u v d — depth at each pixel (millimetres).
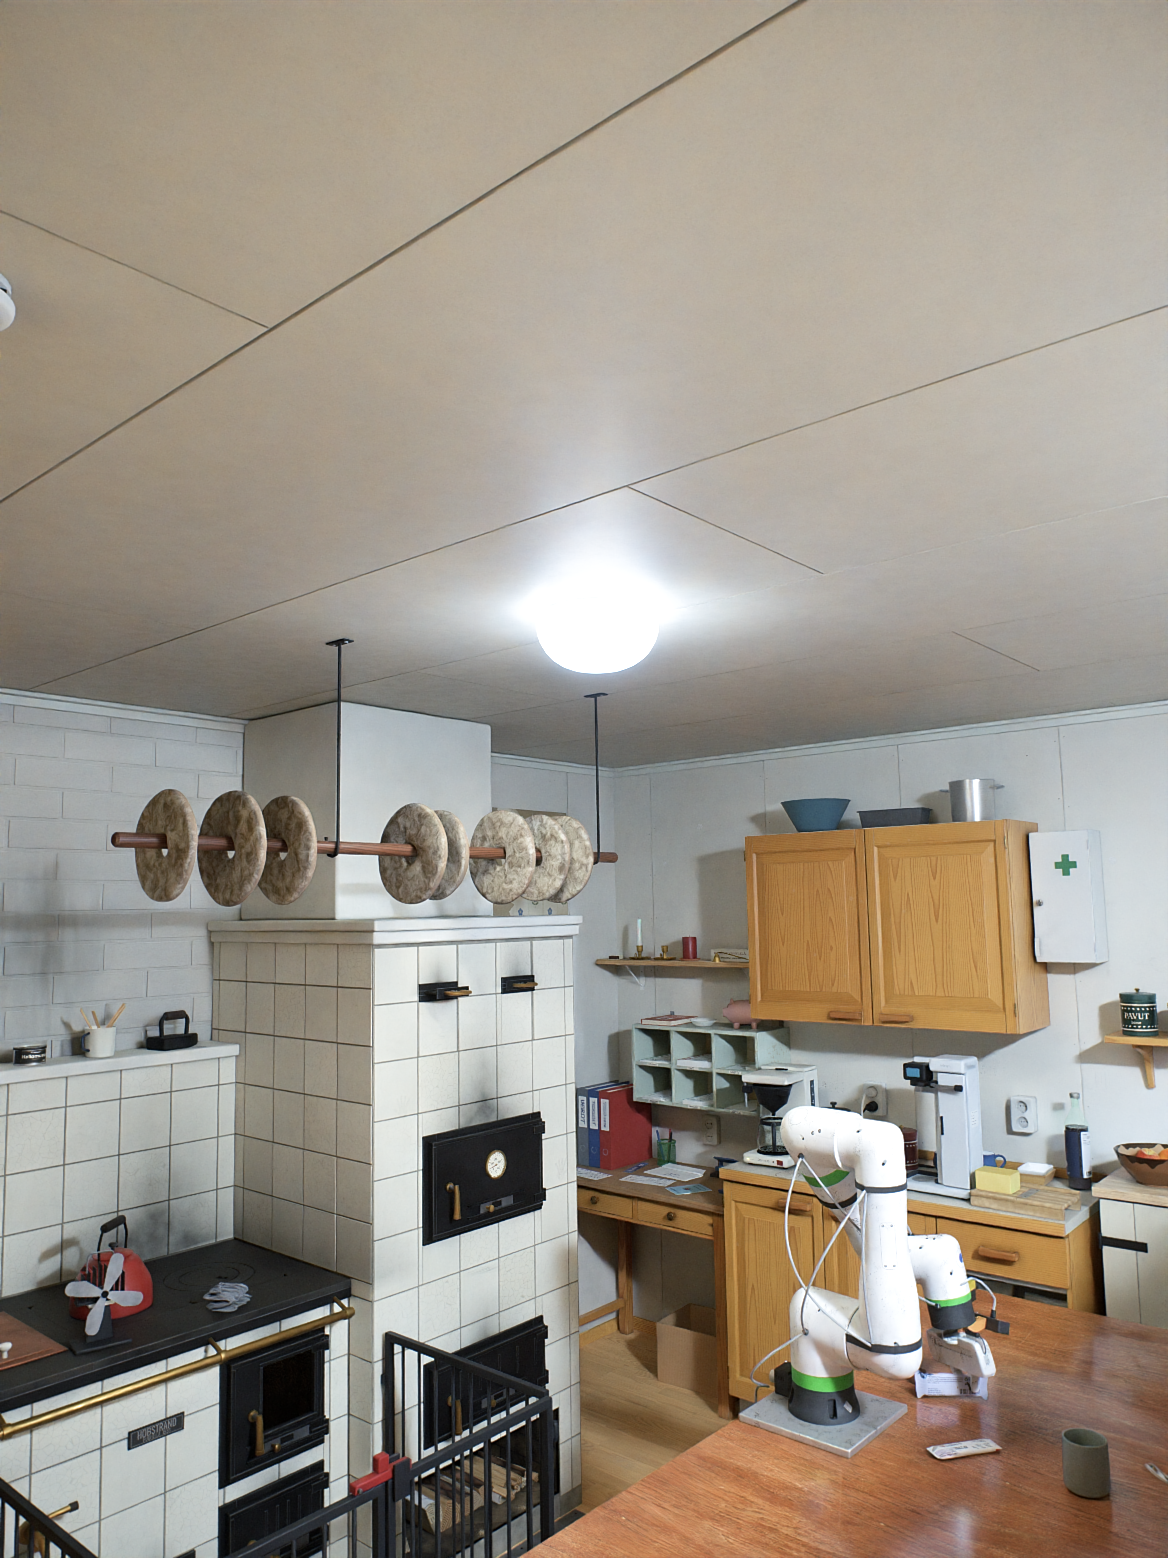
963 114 872
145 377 1281
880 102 858
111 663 2742
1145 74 829
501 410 1388
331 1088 2992
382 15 765
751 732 4037
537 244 1039
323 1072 3021
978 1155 3438
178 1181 3133
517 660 2796
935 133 894
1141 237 1039
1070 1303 3101
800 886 4002
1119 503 1749
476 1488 3203
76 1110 2934
